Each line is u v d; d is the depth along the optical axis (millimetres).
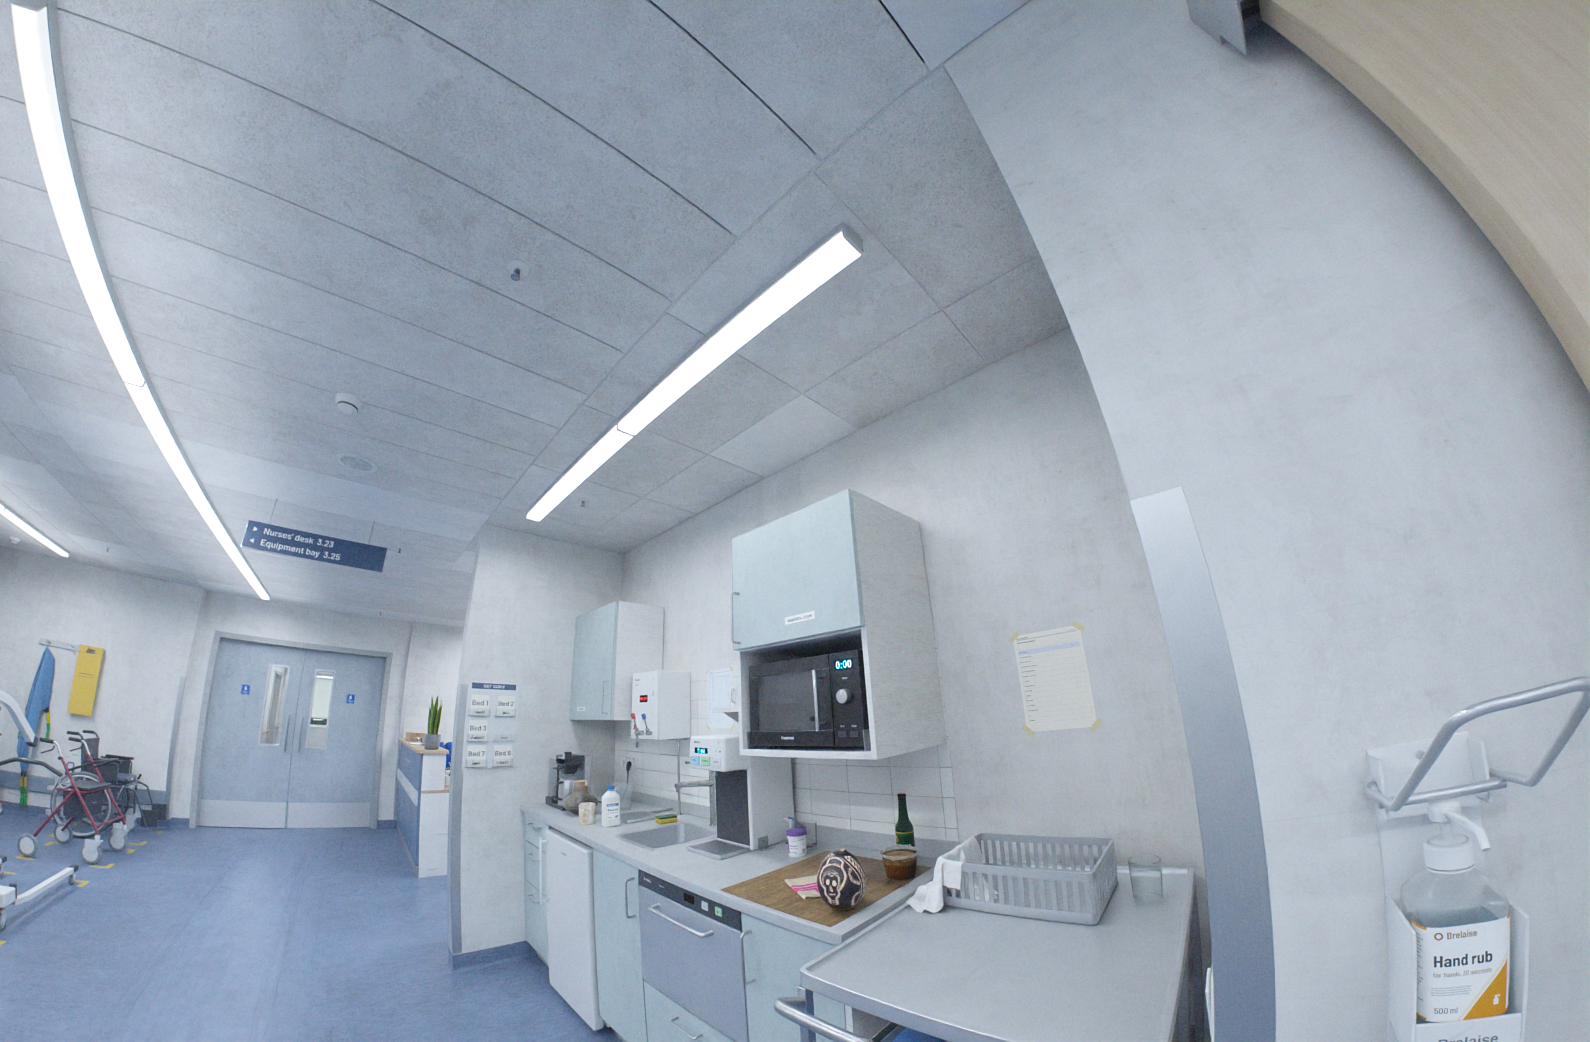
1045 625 1396
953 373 1749
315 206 843
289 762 4042
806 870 1414
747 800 1717
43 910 948
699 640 2588
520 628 2775
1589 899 122
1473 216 222
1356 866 255
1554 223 158
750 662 1715
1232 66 408
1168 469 427
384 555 2565
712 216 1096
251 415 1488
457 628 5826
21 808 1717
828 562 1468
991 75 684
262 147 669
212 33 424
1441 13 191
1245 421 383
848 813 1712
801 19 696
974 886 1040
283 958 1604
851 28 714
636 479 2390
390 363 1405
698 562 2752
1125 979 592
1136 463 449
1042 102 602
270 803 3764
